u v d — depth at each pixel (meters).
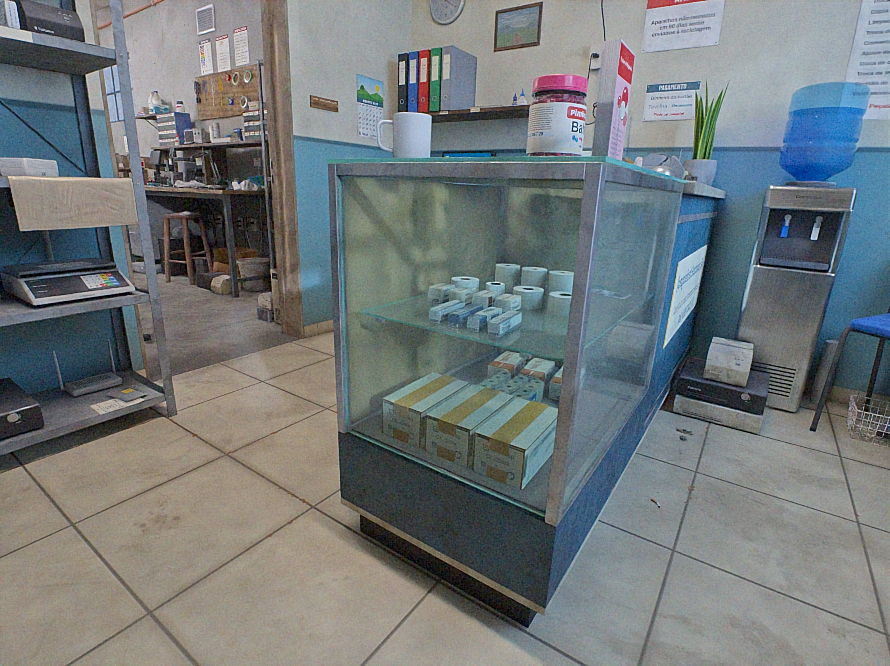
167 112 4.540
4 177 1.263
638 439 1.516
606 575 1.120
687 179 1.958
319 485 1.423
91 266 1.602
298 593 1.037
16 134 1.549
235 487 1.395
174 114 4.475
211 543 1.170
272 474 1.467
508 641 0.943
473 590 1.041
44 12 1.359
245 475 1.456
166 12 4.563
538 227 1.578
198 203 4.979
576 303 0.733
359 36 2.693
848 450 1.729
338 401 1.133
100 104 1.733
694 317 2.362
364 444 1.113
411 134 0.932
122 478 1.409
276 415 1.847
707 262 2.362
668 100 2.294
